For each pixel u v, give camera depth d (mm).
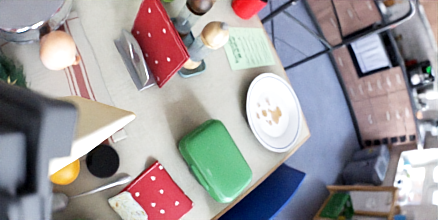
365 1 1866
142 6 358
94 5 409
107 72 413
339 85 2647
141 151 430
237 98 599
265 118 641
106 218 363
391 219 1226
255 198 635
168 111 480
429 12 1462
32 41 311
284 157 671
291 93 712
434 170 1828
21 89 52
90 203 352
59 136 56
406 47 2071
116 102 416
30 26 273
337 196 1897
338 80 2658
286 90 705
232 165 474
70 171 296
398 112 2086
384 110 2233
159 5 321
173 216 438
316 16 2437
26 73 311
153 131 452
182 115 497
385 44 1915
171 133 475
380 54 1974
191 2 388
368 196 2011
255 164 596
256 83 623
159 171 433
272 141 631
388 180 2031
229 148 477
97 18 411
